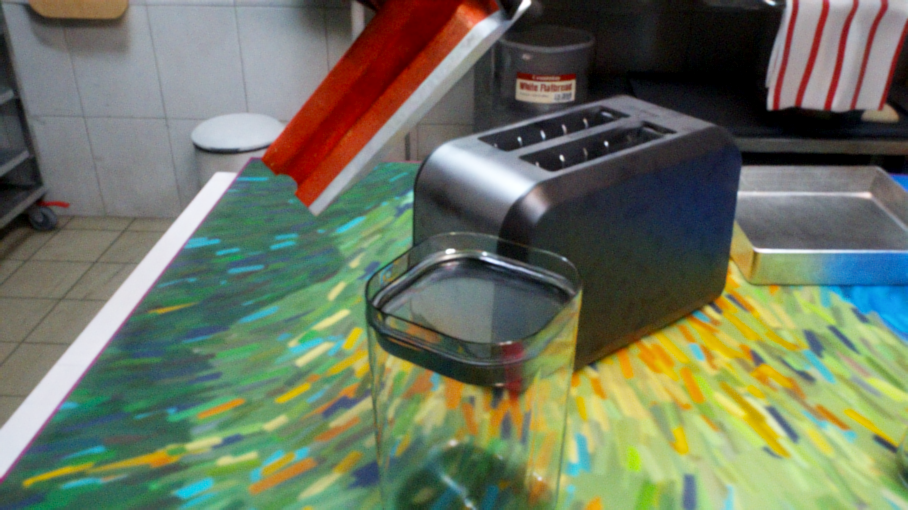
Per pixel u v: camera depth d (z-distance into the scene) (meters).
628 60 2.251
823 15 1.560
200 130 2.191
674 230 0.671
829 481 0.566
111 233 2.475
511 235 0.571
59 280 2.225
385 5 0.376
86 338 0.724
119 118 2.418
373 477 0.569
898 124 1.859
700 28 2.199
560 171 0.596
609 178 0.605
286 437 0.605
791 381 0.666
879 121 1.864
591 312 0.639
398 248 0.869
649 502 0.548
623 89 2.106
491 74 1.751
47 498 0.551
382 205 0.964
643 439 0.604
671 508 0.544
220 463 0.581
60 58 2.341
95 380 0.665
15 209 2.299
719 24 2.191
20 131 2.457
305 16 2.244
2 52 2.251
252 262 0.841
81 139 2.458
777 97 1.639
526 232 0.568
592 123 0.738
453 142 0.649
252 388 0.657
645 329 0.696
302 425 0.617
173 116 2.406
